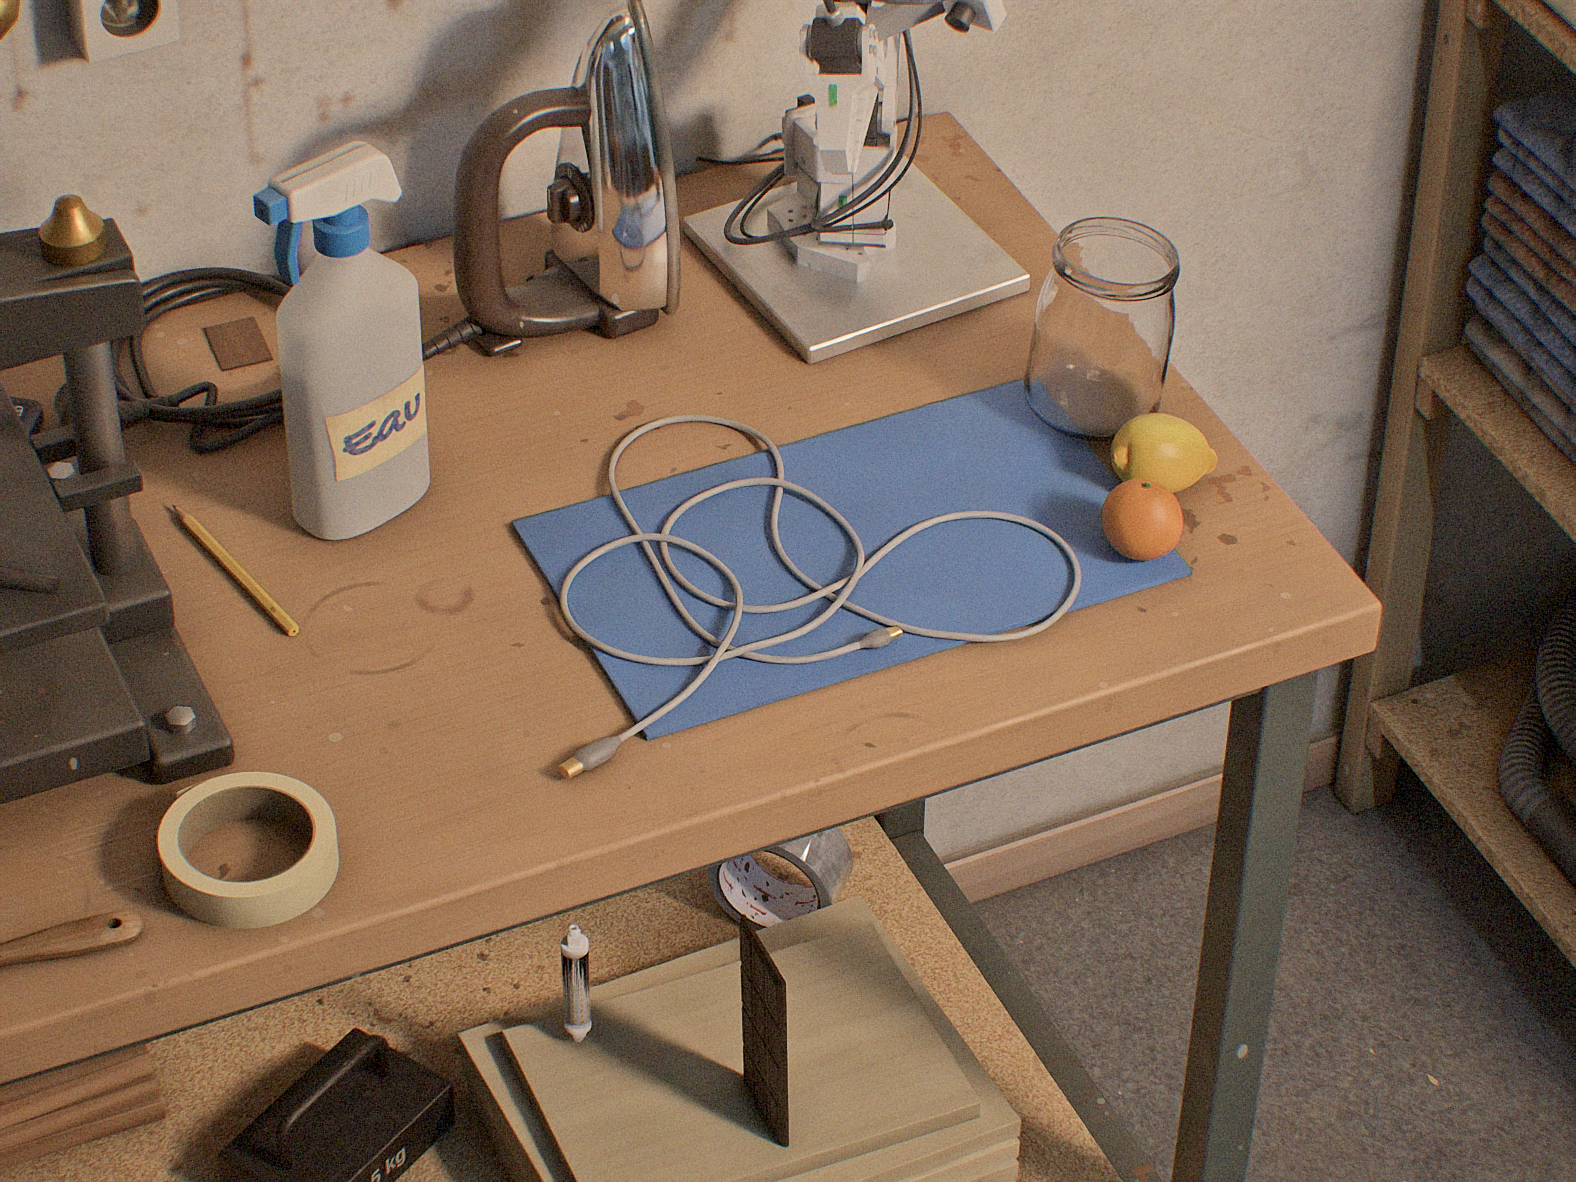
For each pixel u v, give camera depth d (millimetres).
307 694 2254
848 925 2918
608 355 2505
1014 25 2734
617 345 2513
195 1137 2844
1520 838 3178
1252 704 2395
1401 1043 3190
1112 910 3311
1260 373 3071
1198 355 3028
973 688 2261
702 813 2180
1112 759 3293
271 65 2484
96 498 2192
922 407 2457
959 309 2536
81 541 2283
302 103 2513
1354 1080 3158
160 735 2194
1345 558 3261
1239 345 3041
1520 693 3316
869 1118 2745
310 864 2111
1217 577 2338
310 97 2513
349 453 2315
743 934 2658
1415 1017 3213
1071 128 2820
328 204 2215
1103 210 2885
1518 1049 3183
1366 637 2332
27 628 2095
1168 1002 3227
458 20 2526
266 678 2265
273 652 2282
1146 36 2794
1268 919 2521
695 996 2836
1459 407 3018
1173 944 3279
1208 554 2354
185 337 2521
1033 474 2406
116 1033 2082
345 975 2131
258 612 2310
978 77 2750
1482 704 3305
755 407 2464
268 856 2151
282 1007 2947
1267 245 2984
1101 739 2339
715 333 2524
